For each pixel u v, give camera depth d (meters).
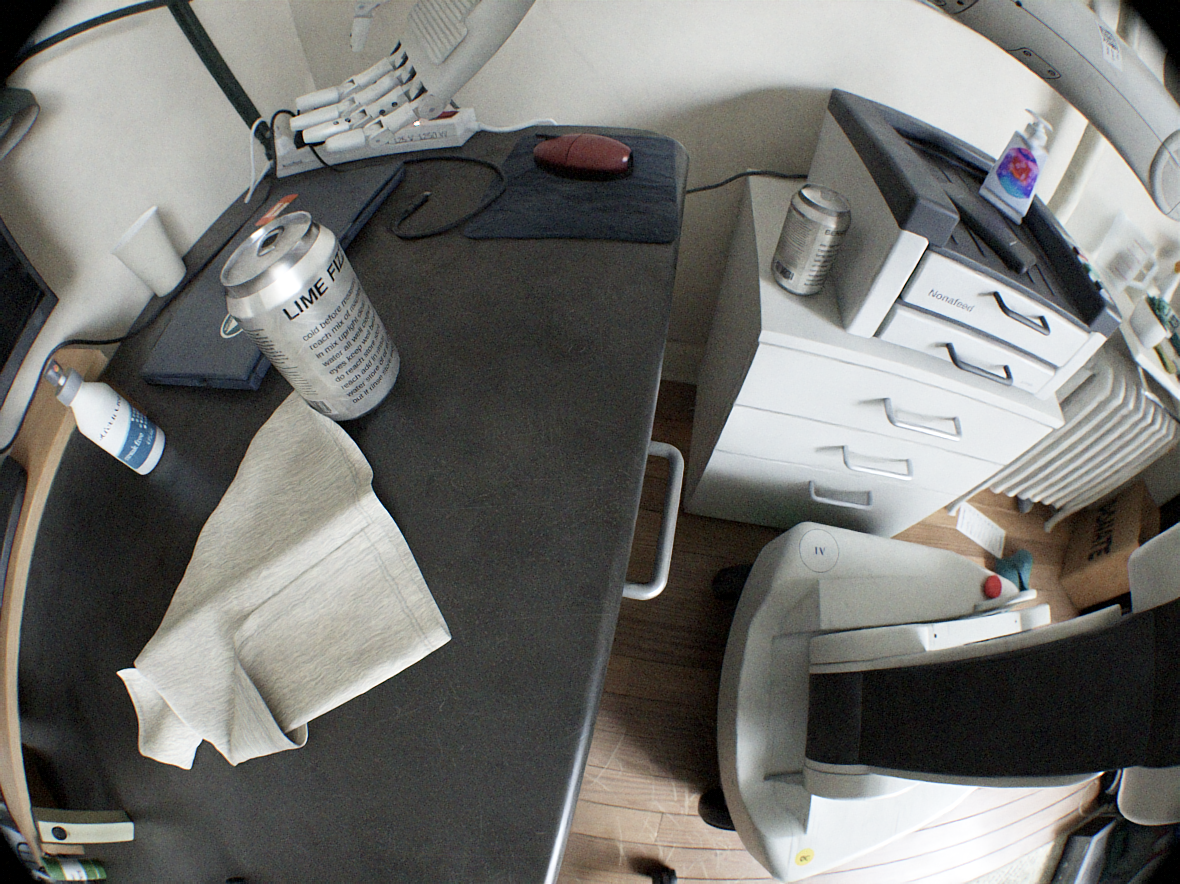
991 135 0.362
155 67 0.189
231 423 0.257
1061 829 0.379
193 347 0.272
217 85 0.321
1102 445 0.512
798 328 0.424
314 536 0.200
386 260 0.325
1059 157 0.303
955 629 0.398
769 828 0.397
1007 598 0.429
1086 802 0.384
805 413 0.532
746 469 0.704
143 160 0.269
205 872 0.103
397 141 0.421
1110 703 0.096
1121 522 0.601
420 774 0.162
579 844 0.661
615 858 0.642
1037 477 0.702
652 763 0.744
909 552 0.547
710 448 0.704
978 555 0.884
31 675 0.128
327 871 0.128
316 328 0.178
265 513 0.218
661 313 0.282
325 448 0.241
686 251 0.814
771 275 0.463
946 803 0.355
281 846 0.130
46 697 0.125
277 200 0.382
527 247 0.319
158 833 0.107
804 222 0.361
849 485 0.673
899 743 0.284
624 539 0.216
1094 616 0.144
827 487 0.697
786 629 0.556
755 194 0.550
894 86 0.384
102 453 0.254
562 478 0.230
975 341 0.346
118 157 0.222
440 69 0.168
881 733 0.312
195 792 0.135
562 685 0.183
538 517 0.220
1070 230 0.399
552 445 0.239
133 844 0.089
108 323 0.314
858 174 0.358
